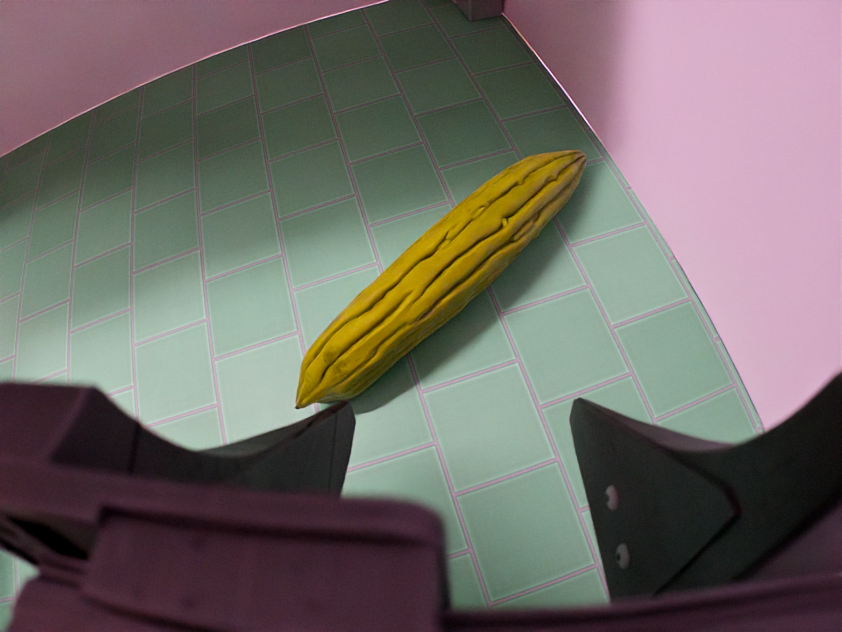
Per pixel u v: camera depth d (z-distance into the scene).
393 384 0.213
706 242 0.196
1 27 0.246
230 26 0.318
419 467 0.198
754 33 0.125
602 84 0.234
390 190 0.258
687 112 0.177
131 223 0.271
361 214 0.253
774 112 0.131
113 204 0.280
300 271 0.242
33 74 0.283
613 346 0.210
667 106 0.189
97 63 0.300
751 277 0.172
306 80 0.306
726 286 0.190
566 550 0.178
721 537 0.062
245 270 0.246
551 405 0.202
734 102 0.148
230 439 0.210
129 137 0.306
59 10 0.253
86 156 0.306
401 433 0.204
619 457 0.106
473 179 0.256
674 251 0.224
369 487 0.196
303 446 0.111
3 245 0.281
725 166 0.167
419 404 0.209
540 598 0.171
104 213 0.278
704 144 0.174
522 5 0.284
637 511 0.095
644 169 0.226
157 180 0.283
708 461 0.068
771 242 0.154
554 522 0.183
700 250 0.202
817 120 0.115
